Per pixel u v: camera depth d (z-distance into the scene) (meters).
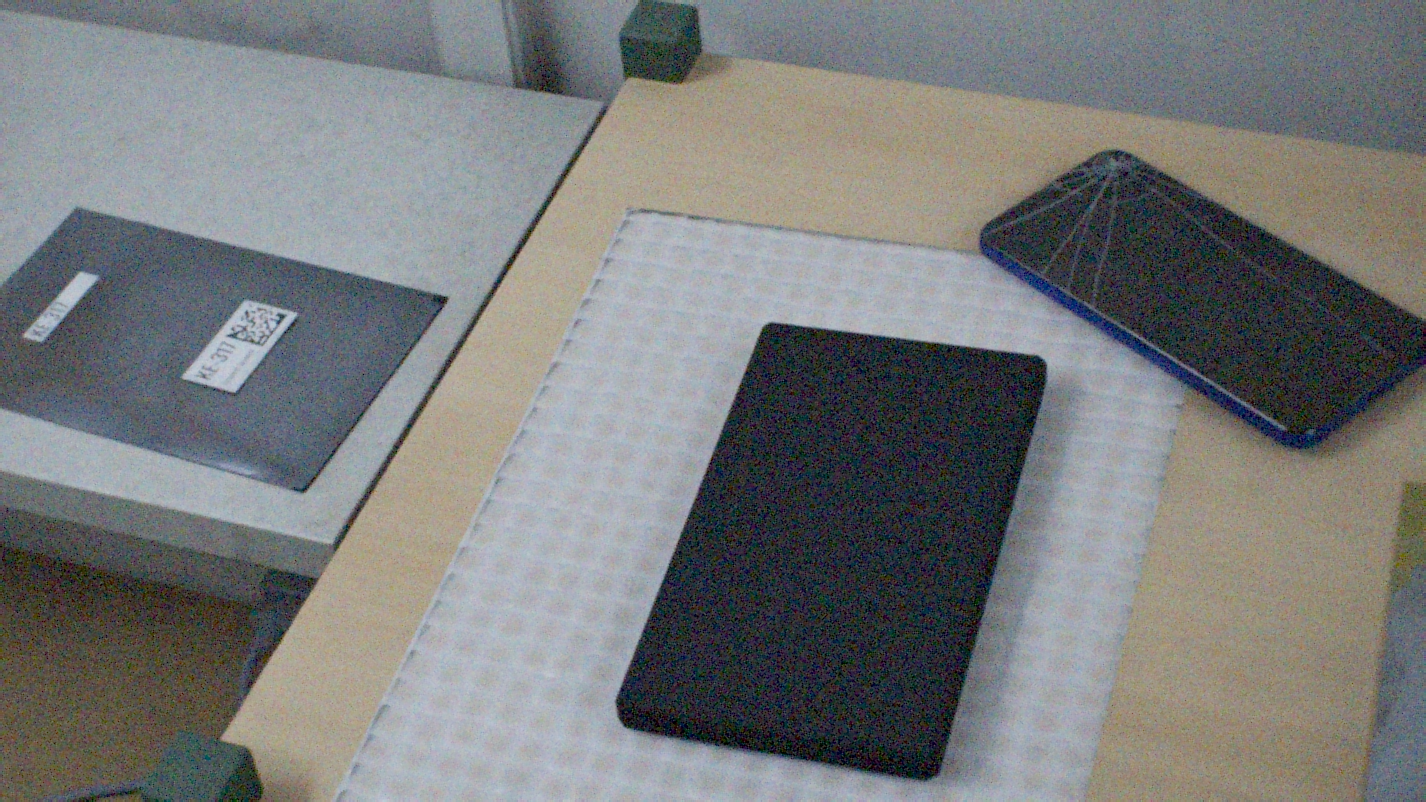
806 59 1.029
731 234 0.908
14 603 1.346
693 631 0.752
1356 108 0.948
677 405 0.847
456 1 1.055
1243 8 0.937
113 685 1.296
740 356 0.861
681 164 0.940
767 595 0.759
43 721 1.284
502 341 0.879
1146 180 0.890
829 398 0.818
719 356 0.862
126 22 1.161
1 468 0.934
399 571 0.805
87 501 0.927
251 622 1.318
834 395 0.818
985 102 0.948
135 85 1.101
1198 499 0.791
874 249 0.894
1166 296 0.844
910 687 0.728
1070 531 0.787
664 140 0.952
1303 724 0.724
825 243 0.899
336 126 1.064
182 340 0.967
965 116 0.943
